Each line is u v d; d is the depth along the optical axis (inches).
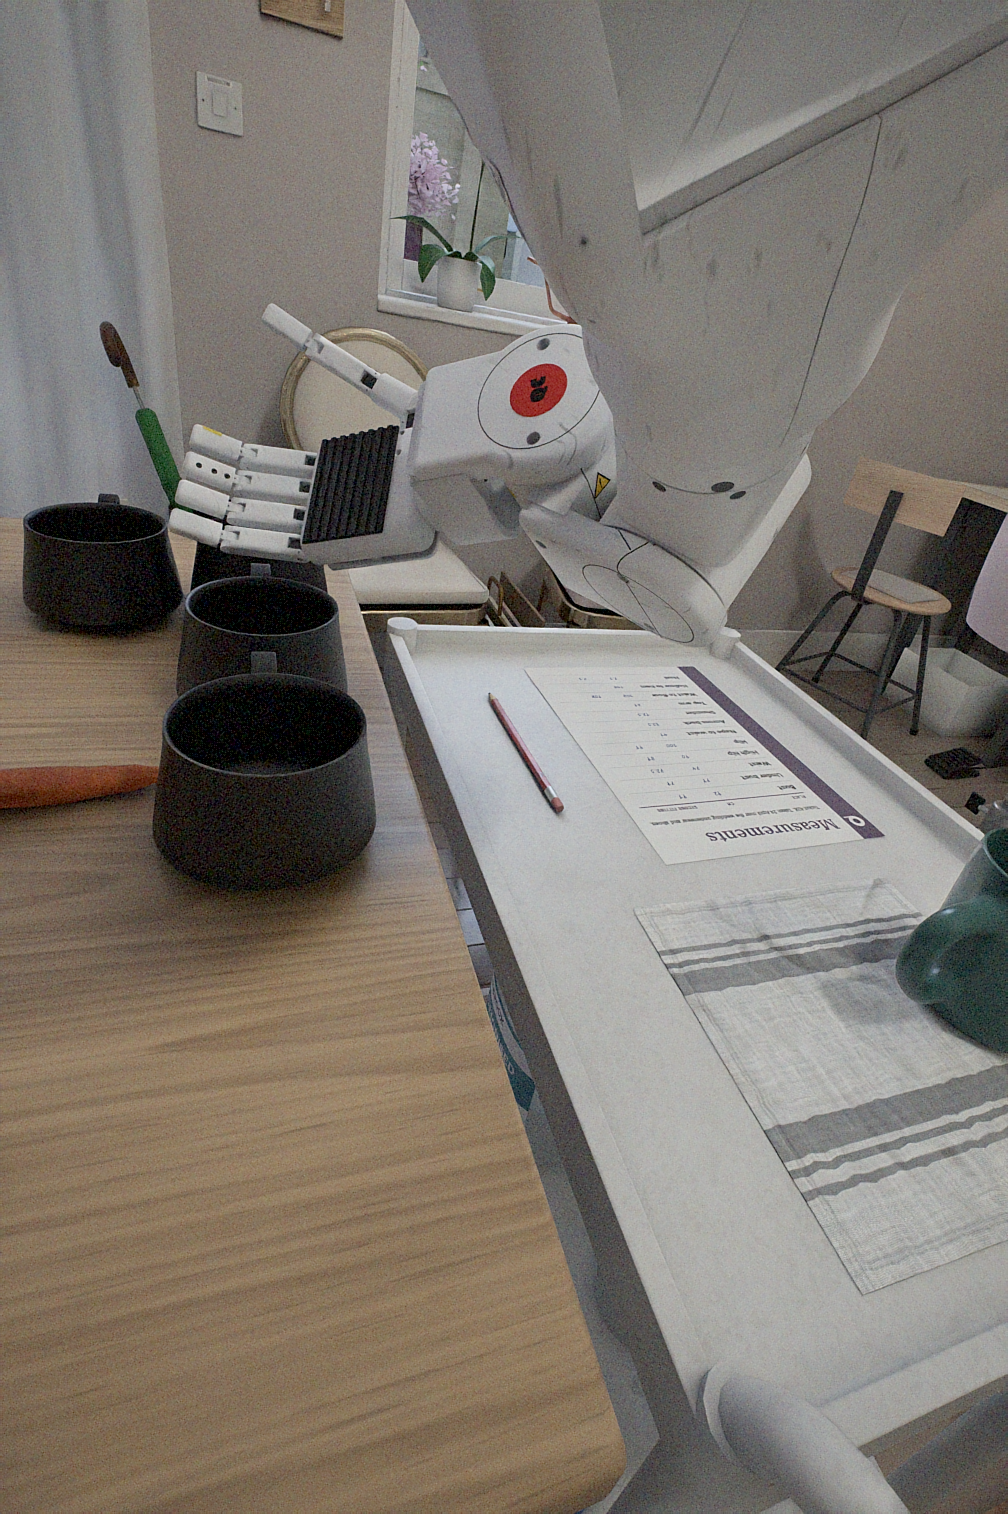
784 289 6.18
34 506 65.81
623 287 5.42
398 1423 7.86
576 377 13.40
